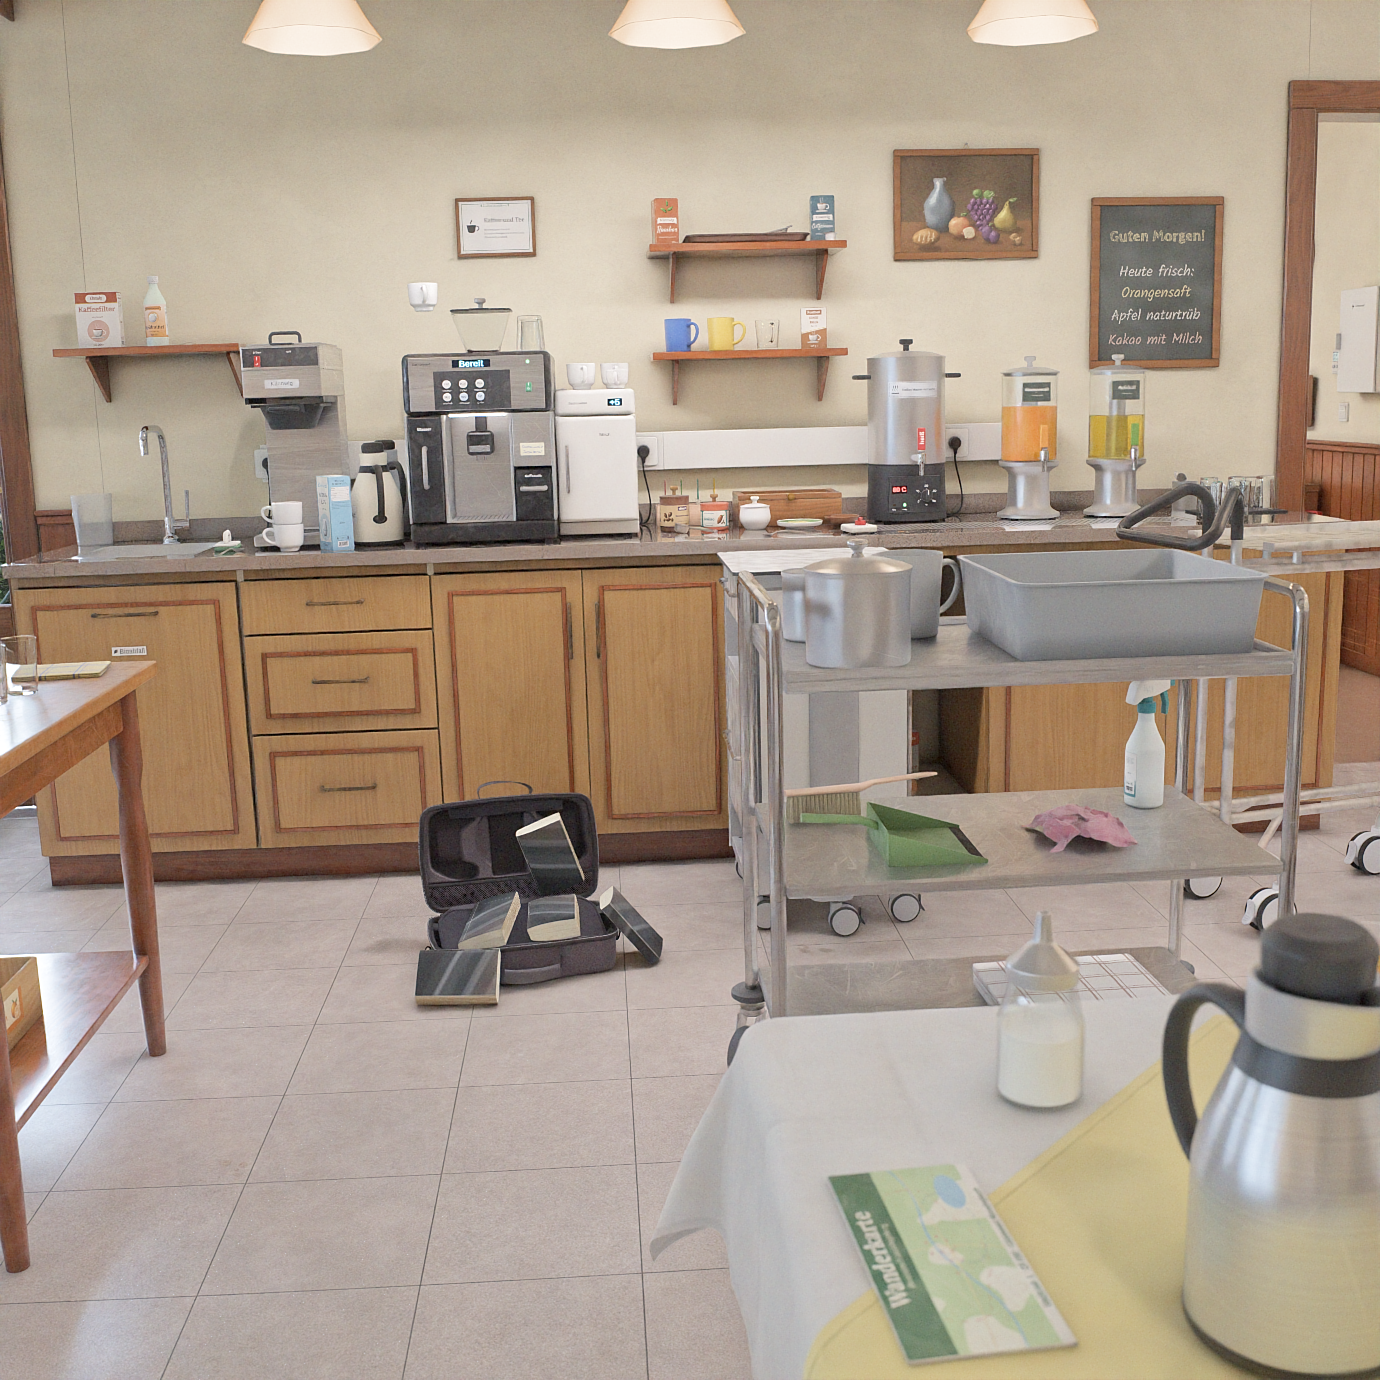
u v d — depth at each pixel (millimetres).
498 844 3650
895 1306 887
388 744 4058
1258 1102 805
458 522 4013
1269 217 4565
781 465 4550
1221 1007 874
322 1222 2403
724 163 4436
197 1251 2325
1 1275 2264
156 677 3981
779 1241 1027
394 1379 2007
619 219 4447
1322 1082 787
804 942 3580
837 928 3601
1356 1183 778
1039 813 2706
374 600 3984
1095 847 2499
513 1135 2678
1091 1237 960
